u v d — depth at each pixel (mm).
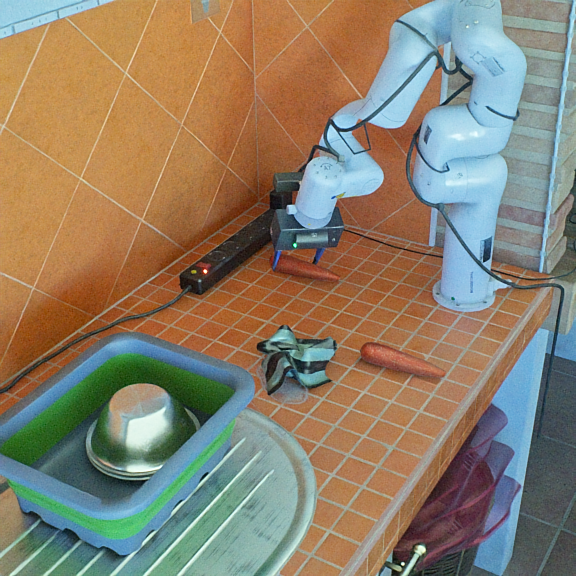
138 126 1777
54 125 1580
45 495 1236
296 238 1796
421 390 1607
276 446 1492
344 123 1724
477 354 1696
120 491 1378
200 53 1887
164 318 1815
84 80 1615
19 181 1544
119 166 1759
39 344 1696
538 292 1878
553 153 1812
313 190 1694
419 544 1423
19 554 1303
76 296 1751
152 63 1763
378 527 1333
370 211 2091
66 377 1443
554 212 1876
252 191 2215
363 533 1322
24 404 1385
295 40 1987
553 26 1700
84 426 1492
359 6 1872
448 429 1517
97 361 1500
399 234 2079
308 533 1324
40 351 1703
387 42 1876
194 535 1329
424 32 1554
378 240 2080
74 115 1616
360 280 1929
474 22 1470
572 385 3126
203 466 1404
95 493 1375
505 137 1626
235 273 1963
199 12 1840
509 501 2082
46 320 1695
